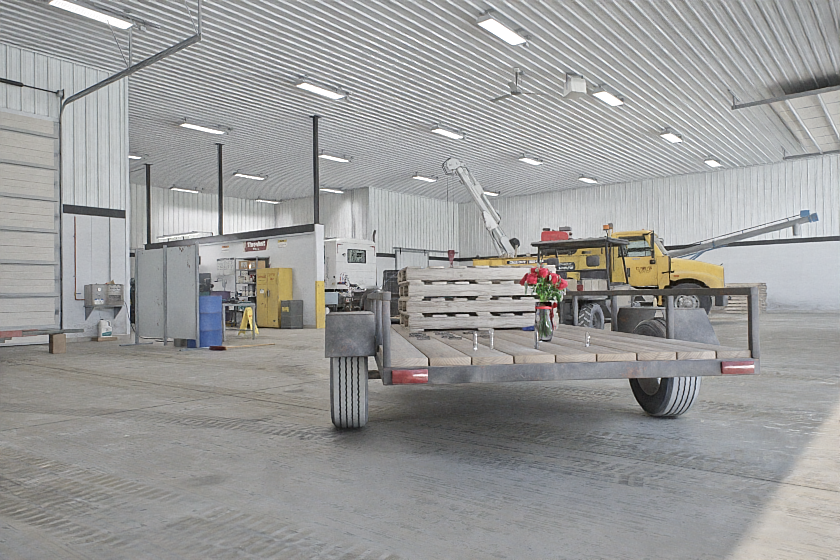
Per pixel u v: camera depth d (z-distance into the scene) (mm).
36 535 2209
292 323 15781
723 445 3349
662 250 17432
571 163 22504
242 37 11198
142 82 13471
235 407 4694
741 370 2902
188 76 13223
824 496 2511
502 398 4928
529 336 4085
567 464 3012
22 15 10268
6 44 11383
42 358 8878
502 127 17561
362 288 22578
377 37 11298
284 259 16846
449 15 10488
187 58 12228
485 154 20893
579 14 10529
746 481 2715
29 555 2038
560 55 12314
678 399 3902
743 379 5822
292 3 9993
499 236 19460
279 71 12946
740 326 14415
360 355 3491
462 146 19760
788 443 3379
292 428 3916
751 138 19306
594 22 10849
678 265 15686
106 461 3194
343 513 2376
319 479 2820
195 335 10043
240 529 2230
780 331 12504
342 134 18084
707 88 14478
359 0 9918
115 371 7148
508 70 13093
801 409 4334
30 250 11566
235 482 2794
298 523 2279
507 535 2139
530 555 1974
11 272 11317
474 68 12958
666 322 3729
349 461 3118
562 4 10101
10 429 4034
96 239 12575
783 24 11076
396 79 13463
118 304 12537
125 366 7660
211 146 19345
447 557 1967
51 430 3975
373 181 25529
